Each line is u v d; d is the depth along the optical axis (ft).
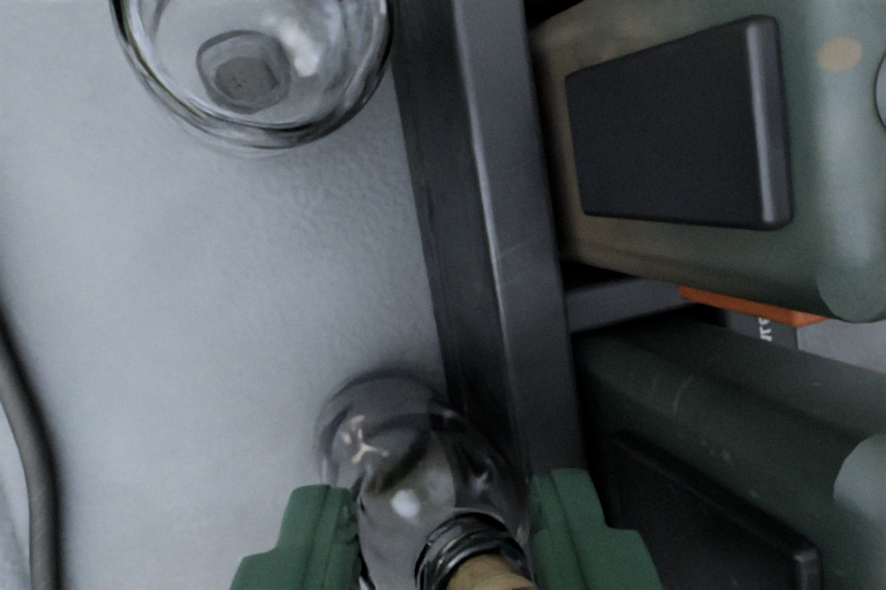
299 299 0.695
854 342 0.877
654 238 0.455
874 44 0.307
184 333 0.672
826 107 0.316
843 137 0.316
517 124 0.518
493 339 0.552
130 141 0.639
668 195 0.395
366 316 0.715
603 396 0.571
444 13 0.505
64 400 0.652
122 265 0.650
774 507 0.397
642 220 0.435
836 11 0.307
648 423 0.511
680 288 0.495
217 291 0.675
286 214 0.682
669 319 0.607
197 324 0.674
